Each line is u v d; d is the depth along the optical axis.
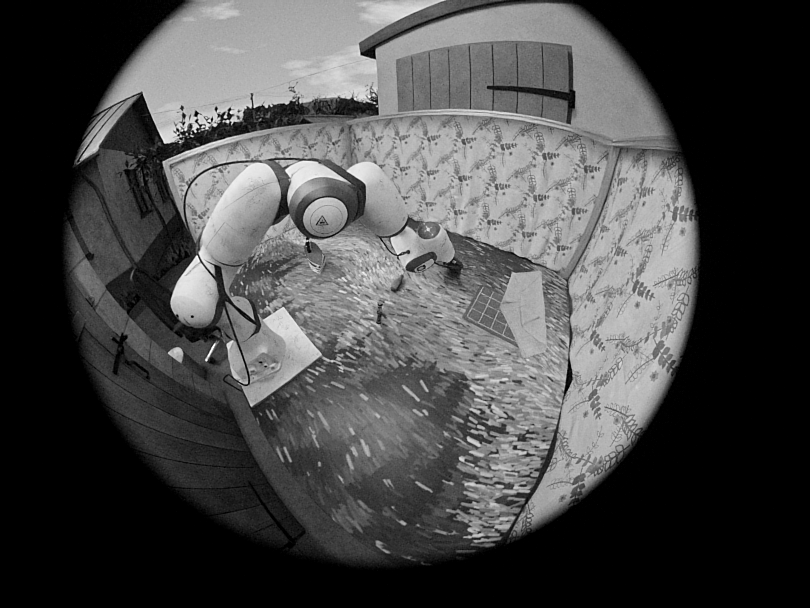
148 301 0.633
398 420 0.355
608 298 0.306
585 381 0.246
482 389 0.392
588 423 0.144
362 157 1.371
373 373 0.471
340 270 0.875
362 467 0.253
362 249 1.018
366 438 0.317
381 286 0.775
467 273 0.807
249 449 0.626
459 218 1.075
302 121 3.749
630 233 0.246
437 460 0.256
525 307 0.592
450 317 0.619
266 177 0.240
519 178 0.718
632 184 0.239
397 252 0.622
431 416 0.355
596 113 0.328
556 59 0.309
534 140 0.584
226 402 0.865
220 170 0.775
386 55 0.851
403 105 0.989
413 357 0.507
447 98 0.791
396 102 1.029
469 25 0.455
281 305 0.694
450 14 0.456
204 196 0.755
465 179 0.932
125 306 1.351
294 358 0.492
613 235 0.353
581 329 0.402
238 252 0.274
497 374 0.419
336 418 0.360
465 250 0.962
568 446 0.149
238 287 0.782
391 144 1.125
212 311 0.259
